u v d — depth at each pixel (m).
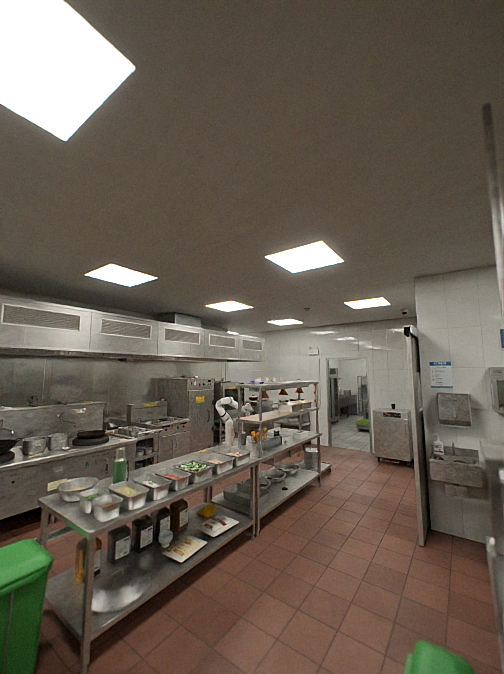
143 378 5.675
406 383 6.113
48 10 0.930
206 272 3.399
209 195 1.918
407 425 5.419
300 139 1.457
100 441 4.015
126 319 4.028
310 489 4.399
